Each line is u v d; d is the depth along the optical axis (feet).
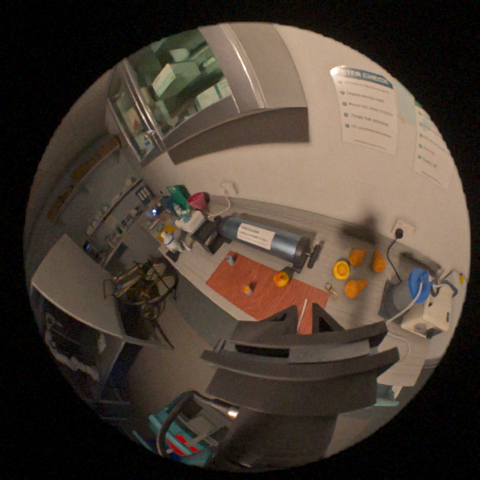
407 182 0.700
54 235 2.085
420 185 0.552
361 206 1.446
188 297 5.546
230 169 2.429
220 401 0.177
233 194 3.021
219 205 3.438
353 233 1.801
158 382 3.185
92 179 3.646
